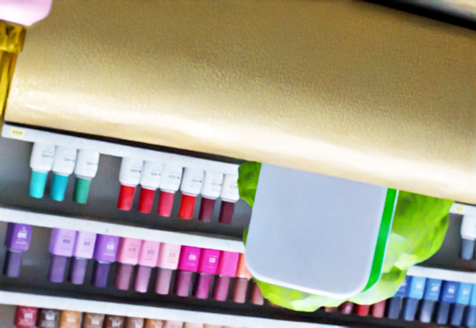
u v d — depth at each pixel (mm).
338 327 2267
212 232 2197
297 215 616
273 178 623
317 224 614
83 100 412
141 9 409
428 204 713
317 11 442
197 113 431
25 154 2010
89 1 399
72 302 2003
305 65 443
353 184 611
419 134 476
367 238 612
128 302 2078
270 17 433
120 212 2105
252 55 432
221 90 430
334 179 612
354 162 475
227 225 2211
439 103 475
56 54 398
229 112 436
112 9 404
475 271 2478
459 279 2395
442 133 480
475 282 2415
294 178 618
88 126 427
